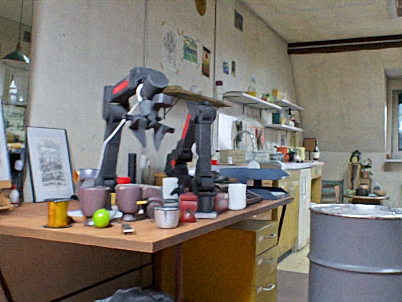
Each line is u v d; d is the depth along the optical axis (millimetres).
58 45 2303
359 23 5349
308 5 4750
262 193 2494
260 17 5203
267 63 5544
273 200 2455
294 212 4512
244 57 4797
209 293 2341
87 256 2549
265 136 5514
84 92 2492
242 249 2268
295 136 6931
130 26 2877
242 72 4753
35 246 2195
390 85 7052
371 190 7115
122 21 2797
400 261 1961
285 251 4227
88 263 2558
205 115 1738
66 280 2398
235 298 2283
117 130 1635
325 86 6646
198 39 3772
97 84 2592
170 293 2433
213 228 1628
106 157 1652
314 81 6650
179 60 3483
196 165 1754
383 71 6201
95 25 2564
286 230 4242
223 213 1873
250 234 2251
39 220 1577
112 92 1595
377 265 1934
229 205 2007
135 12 2924
